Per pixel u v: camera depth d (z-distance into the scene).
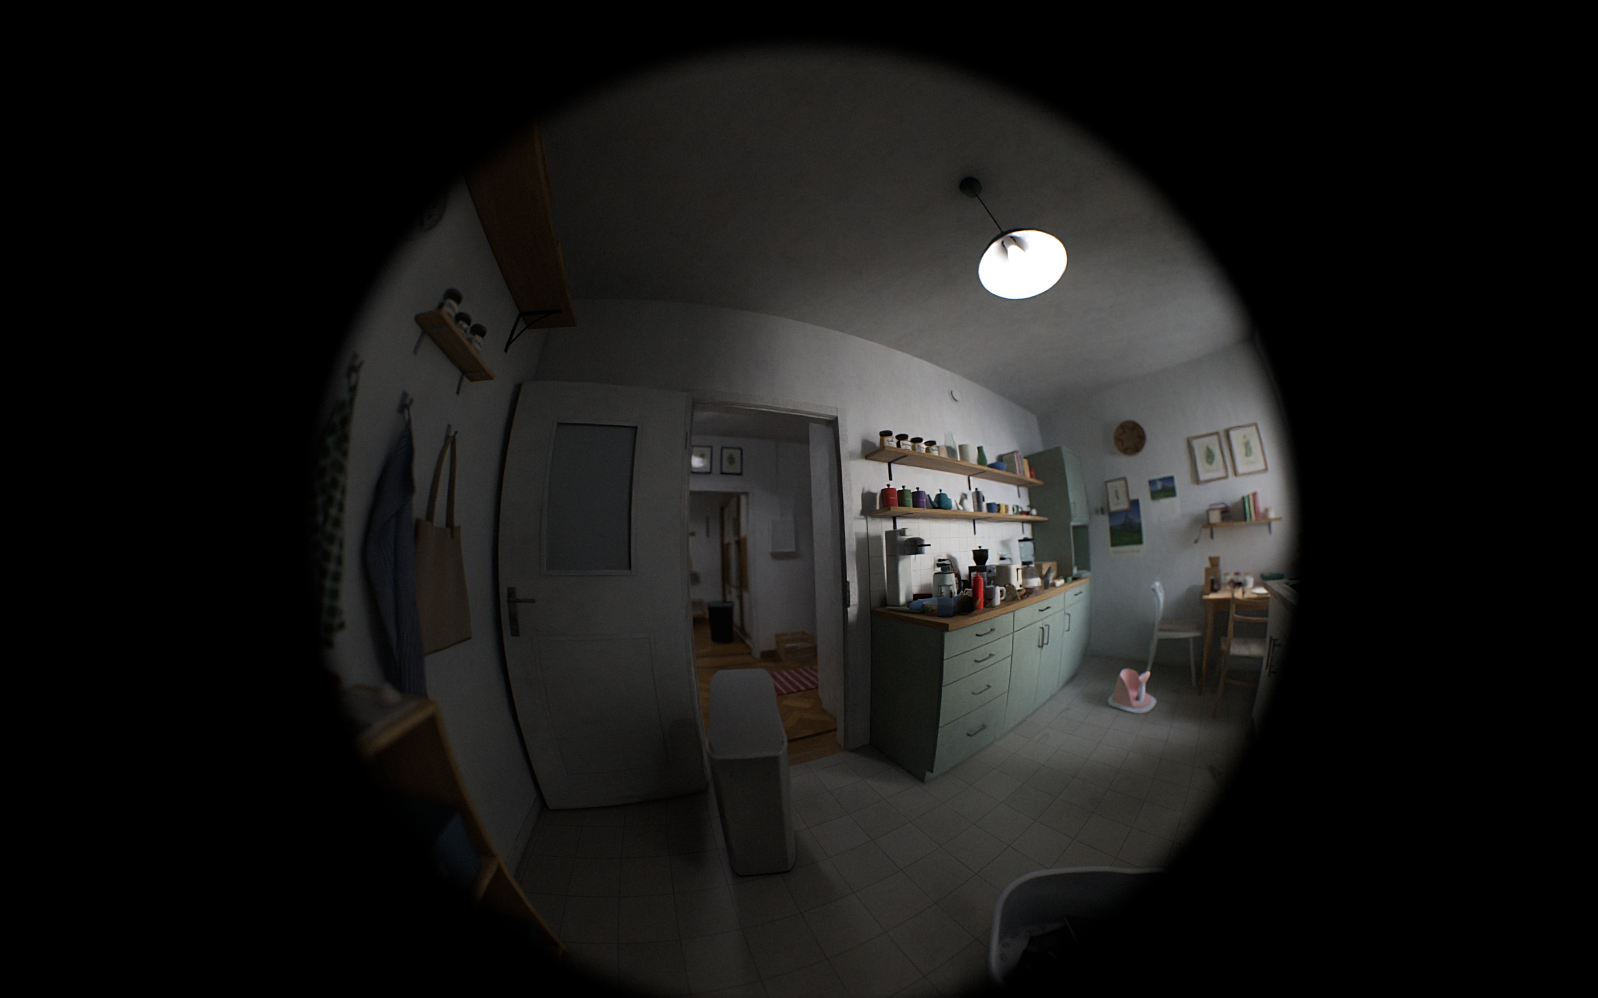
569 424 1.112
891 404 1.984
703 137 0.533
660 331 1.432
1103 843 0.469
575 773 0.929
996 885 0.512
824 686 2.242
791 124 0.517
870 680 1.733
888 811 1.053
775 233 1.072
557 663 0.994
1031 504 2.578
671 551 1.308
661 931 0.407
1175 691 1.104
